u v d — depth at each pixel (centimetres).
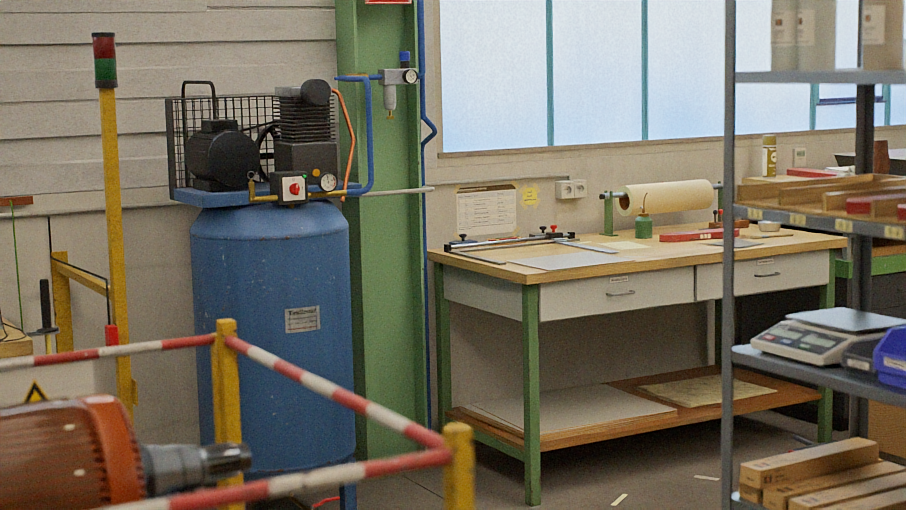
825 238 573.3
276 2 528.6
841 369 331.1
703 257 537.1
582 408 559.6
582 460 572.6
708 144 647.1
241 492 219.4
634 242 574.0
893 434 556.0
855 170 373.8
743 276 552.0
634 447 589.8
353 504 506.5
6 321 454.9
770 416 634.6
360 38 538.0
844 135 689.5
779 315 632.2
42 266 496.2
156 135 513.2
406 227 557.7
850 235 589.6
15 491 249.8
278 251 466.9
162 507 213.1
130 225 510.5
